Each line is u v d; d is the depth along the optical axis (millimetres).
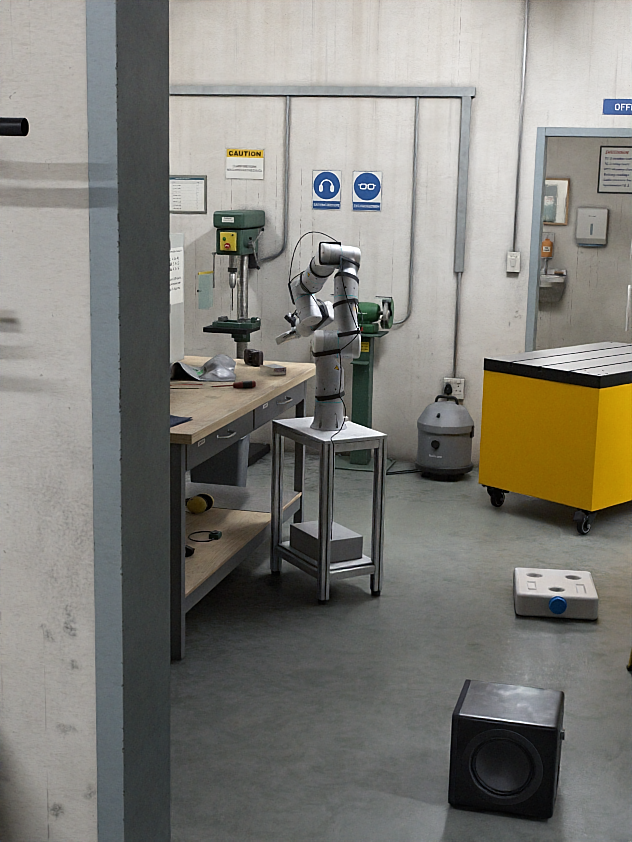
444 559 5959
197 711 4221
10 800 2134
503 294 7630
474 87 7417
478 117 7473
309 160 7783
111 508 1976
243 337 7828
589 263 12235
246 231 7593
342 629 5012
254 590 5454
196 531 5462
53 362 1960
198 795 3654
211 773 3789
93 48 1843
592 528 6549
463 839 3446
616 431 6394
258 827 3484
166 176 2054
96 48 1842
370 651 4787
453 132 7527
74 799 2101
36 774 2111
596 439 6279
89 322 1932
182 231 8082
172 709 4232
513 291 7612
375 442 5270
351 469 7707
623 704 4358
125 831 2086
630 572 5828
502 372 6656
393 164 7654
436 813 3583
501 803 3557
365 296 7853
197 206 8018
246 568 5755
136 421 2005
